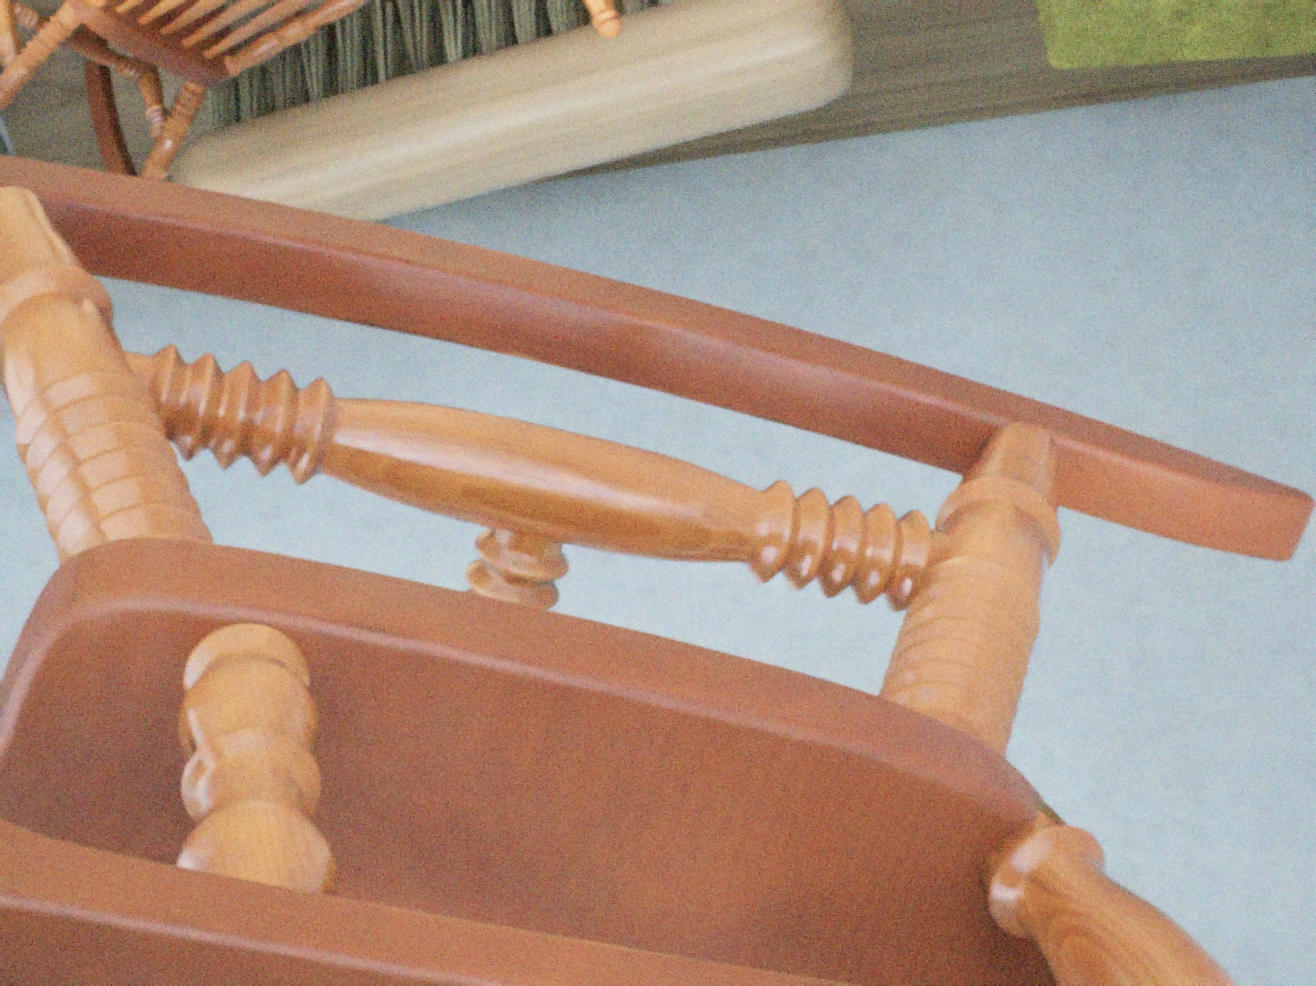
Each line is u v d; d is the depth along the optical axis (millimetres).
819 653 585
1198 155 617
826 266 620
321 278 113
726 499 106
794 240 624
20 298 101
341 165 541
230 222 111
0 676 613
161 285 111
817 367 118
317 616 83
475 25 564
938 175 625
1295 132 615
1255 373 594
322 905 69
